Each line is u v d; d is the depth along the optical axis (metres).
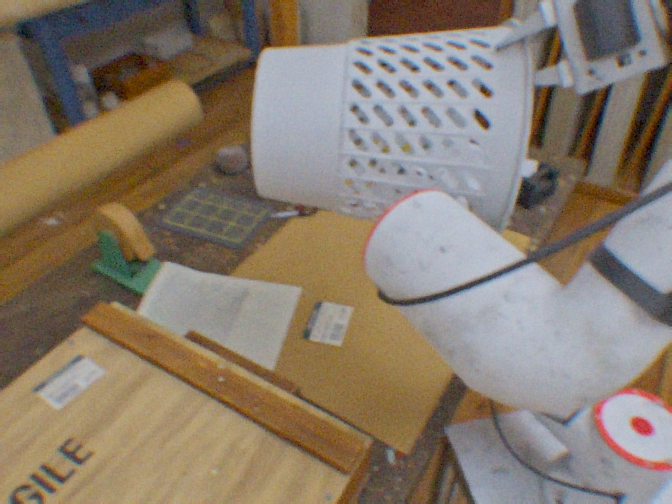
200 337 0.887
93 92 3.164
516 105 0.576
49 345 1.006
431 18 4.939
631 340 0.373
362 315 1.057
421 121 0.592
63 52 2.642
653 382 1.988
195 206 1.323
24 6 1.067
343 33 4.083
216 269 1.158
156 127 1.408
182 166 3.091
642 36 0.497
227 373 0.789
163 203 1.337
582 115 2.964
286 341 1.009
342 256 1.188
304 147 0.622
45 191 1.202
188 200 1.341
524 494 0.856
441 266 0.460
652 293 0.357
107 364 0.826
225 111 3.596
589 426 0.733
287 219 1.288
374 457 0.838
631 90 2.460
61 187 1.231
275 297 1.094
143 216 1.298
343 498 0.707
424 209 0.502
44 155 1.218
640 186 2.766
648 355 0.379
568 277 2.401
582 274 0.403
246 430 0.742
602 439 0.701
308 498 0.672
